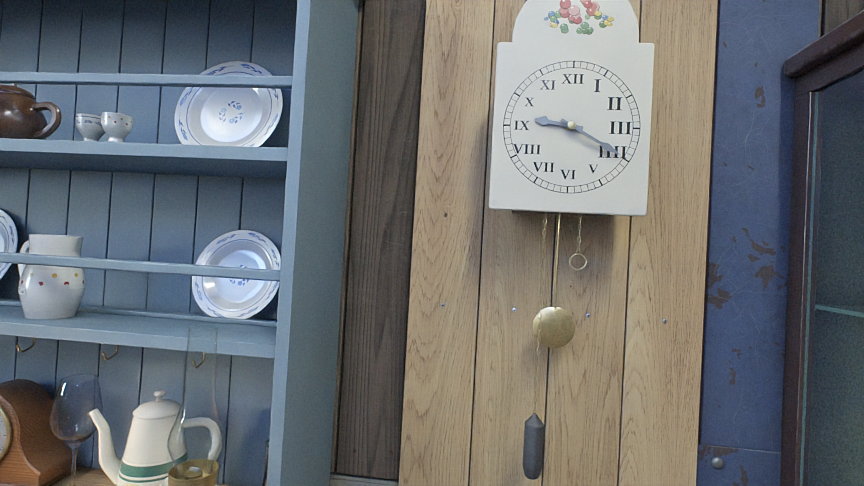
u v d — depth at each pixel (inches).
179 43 40.03
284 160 29.62
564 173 31.20
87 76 31.48
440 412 36.56
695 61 35.13
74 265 31.20
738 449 34.57
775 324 34.65
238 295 37.48
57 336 31.06
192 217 39.45
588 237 35.66
